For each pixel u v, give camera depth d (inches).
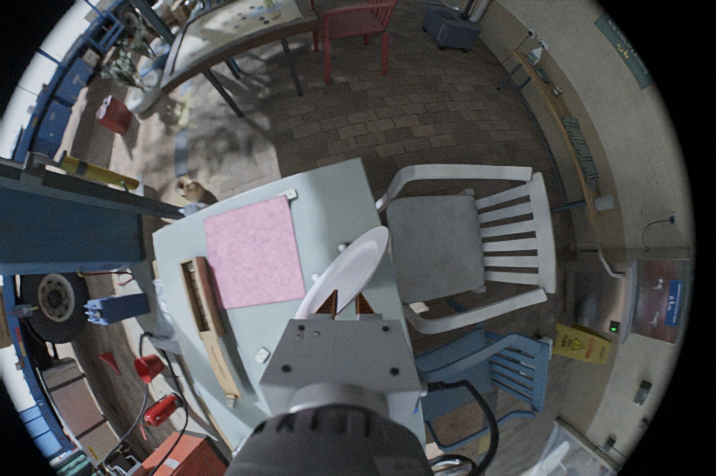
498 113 47.93
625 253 19.88
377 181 49.50
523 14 20.49
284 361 5.25
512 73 37.36
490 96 48.12
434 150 48.91
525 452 42.87
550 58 24.92
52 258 15.58
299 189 20.39
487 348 22.68
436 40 46.05
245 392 20.29
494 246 28.48
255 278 20.33
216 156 51.88
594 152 27.22
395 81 49.79
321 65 51.03
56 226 17.11
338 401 3.57
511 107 47.62
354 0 51.49
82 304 48.71
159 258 21.18
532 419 44.10
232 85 52.45
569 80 23.33
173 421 45.44
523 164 47.29
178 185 43.58
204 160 52.09
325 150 50.29
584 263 33.55
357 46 50.67
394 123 49.57
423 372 24.49
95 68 57.83
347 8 25.09
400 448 2.21
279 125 51.09
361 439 2.27
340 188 20.19
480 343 31.07
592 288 30.33
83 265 25.72
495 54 47.47
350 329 6.74
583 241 41.50
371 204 20.01
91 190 19.53
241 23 24.35
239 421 20.27
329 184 20.25
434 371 23.58
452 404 30.98
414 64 49.61
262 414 20.14
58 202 17.42
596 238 34.93
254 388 20.24
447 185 48.60
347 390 3.87
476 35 37.88
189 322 20.78
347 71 50.56
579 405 31.47
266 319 20.30
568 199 45.43
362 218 20.03
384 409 3.78
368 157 49.72
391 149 49.48
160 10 35.84
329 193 20.23
